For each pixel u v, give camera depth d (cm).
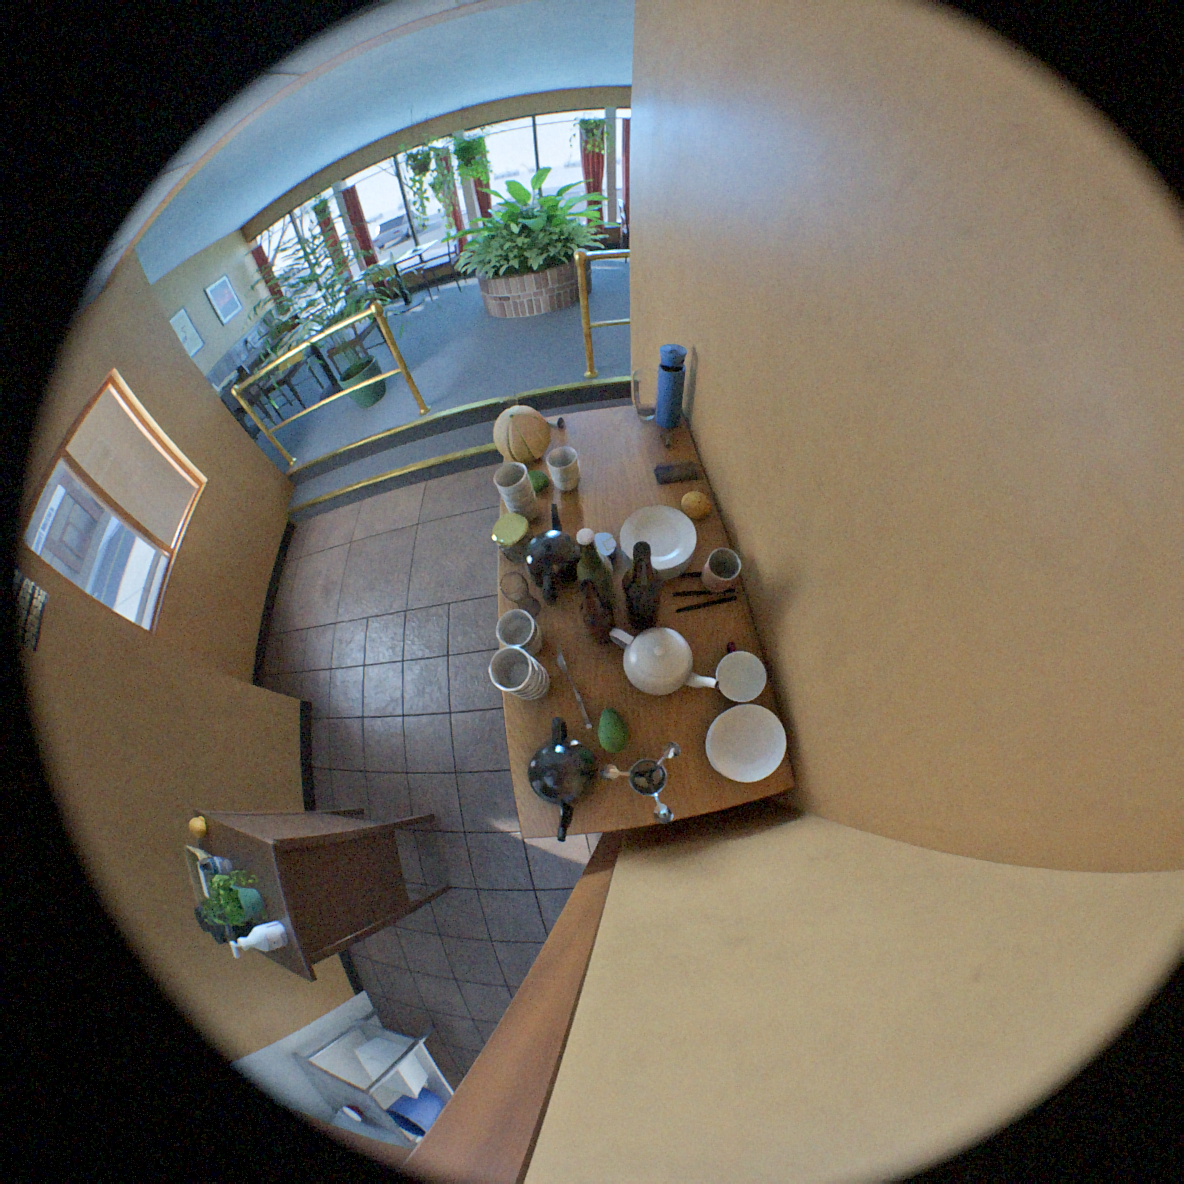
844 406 35.5
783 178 26.7
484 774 144.8
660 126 50.7
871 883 25.1
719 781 63.2
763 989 14.5
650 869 47.8
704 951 21.8
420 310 303.0
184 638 82.8
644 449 98.4
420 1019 67.8
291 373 185.8
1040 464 14.6
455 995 83.9
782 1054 7.4
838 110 12.2
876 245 20.9
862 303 26.6
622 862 53.2
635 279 140.1
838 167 18.4
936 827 25.9
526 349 239.1
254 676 139.1
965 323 16.6
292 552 190.5
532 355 234.5
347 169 126.1
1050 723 14.8
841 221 23.1
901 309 22.2
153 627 60.1
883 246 20.2
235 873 30.3
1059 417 12.0
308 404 227.9
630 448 98.4
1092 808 9.1
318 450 194.9
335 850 65.6
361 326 200.0
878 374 28.5
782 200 29.5
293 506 190.4
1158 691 6.1
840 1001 10.6
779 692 69.2
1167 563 5.9
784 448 52.0
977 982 6.1
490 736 153.1
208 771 57.9
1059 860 10.2
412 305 310.1
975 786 21.7
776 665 69.3
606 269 333.0
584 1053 9.1
